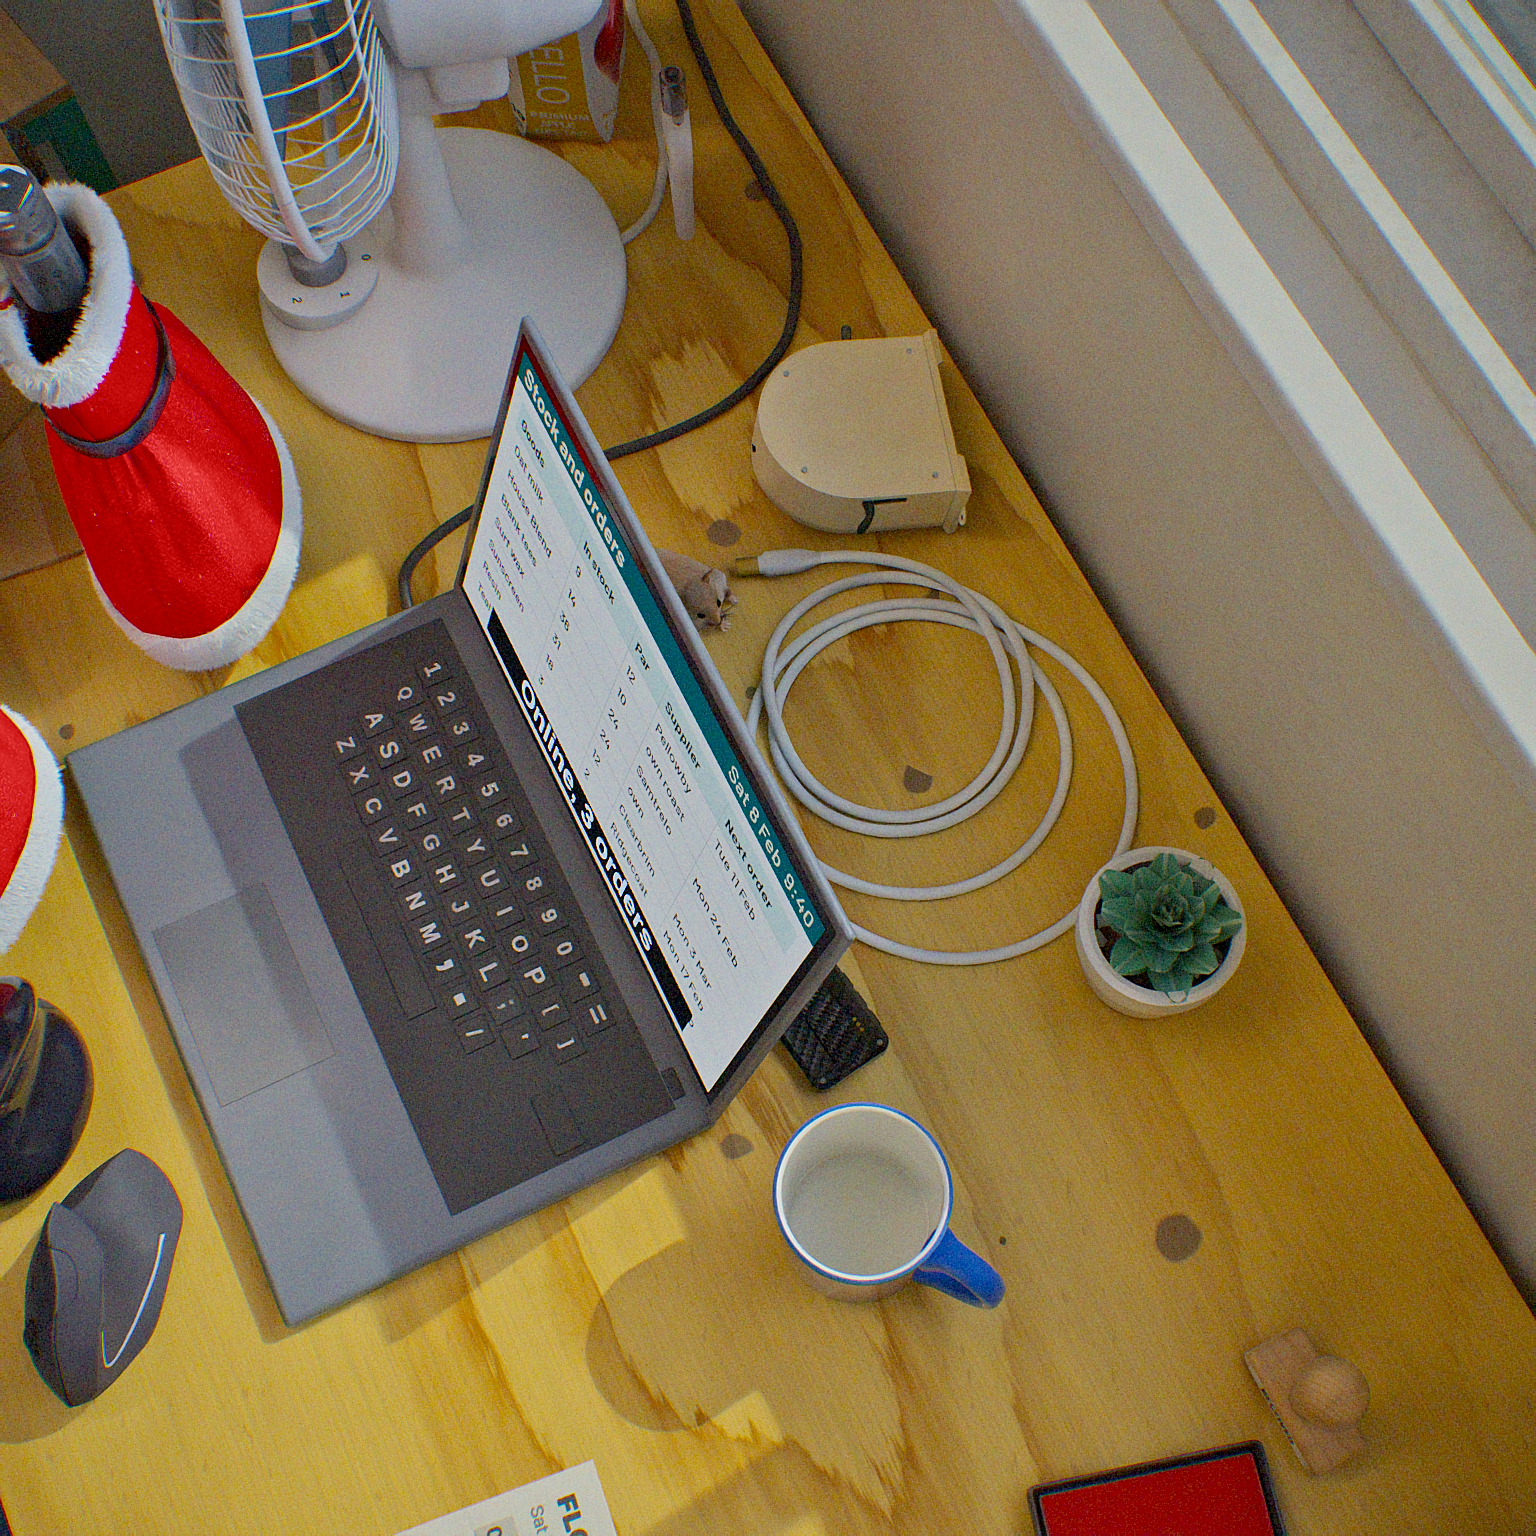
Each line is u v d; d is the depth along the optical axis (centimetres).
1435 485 78.7
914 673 109.8
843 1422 95.9
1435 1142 104.7
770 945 87.1
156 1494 94.7
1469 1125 99.7
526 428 94.2
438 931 102.9
